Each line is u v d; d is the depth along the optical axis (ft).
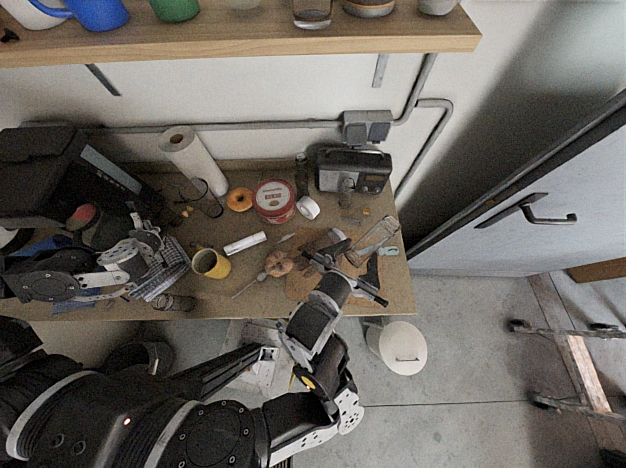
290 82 1.691
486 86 1.745
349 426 1.113
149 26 1.011
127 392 0.885
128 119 1.962
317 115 1.980
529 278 4.910
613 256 3.184
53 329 3.061
